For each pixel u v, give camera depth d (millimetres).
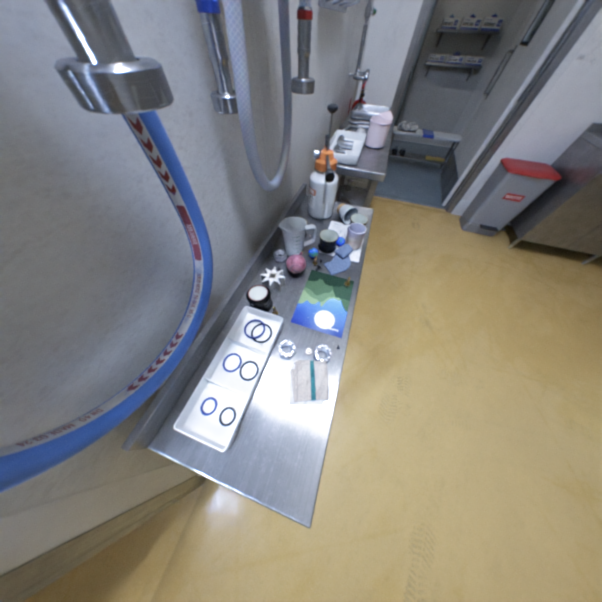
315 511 906
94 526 412
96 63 144
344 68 1319
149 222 347
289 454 414
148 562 805
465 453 1049
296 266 663
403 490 957
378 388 1226
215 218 509
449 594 781
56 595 751
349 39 1241
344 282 686
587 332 1504
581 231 1708
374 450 1045
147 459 514
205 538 848
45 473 299
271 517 891
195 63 347
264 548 837
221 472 394
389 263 1882
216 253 553
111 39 143
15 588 300
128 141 285
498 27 2631
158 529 858
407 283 1741
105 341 331
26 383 251
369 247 2010
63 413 300
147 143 243
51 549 339
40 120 206
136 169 305
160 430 431
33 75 195
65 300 266
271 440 427
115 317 336
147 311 392
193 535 852
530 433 1110
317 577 797
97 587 765
